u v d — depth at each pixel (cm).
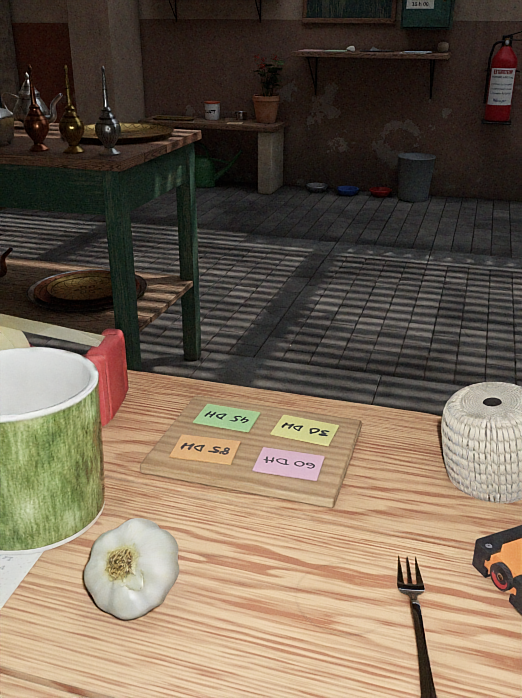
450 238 396.5
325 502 44.0
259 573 39.1
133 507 44.3
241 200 475.4
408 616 36.4
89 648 34.5
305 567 39.6
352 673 33.2
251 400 56.5
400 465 48.4
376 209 455.5
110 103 483.8
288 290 321.5
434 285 327.6
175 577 35.5
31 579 38.7
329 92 483.2
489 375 246.2
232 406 54.0
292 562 39.9
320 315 294.5
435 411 223.7
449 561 40.0
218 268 349.0
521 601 36.1
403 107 473.5
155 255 366.9
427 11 430.6
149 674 33.1
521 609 36.3
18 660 33.8
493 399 44.7
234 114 507.9
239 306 303.8
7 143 204.1
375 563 39.9
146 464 47.1
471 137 468.8
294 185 516.1
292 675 33.1
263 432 50.6
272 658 34.0
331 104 486.0
